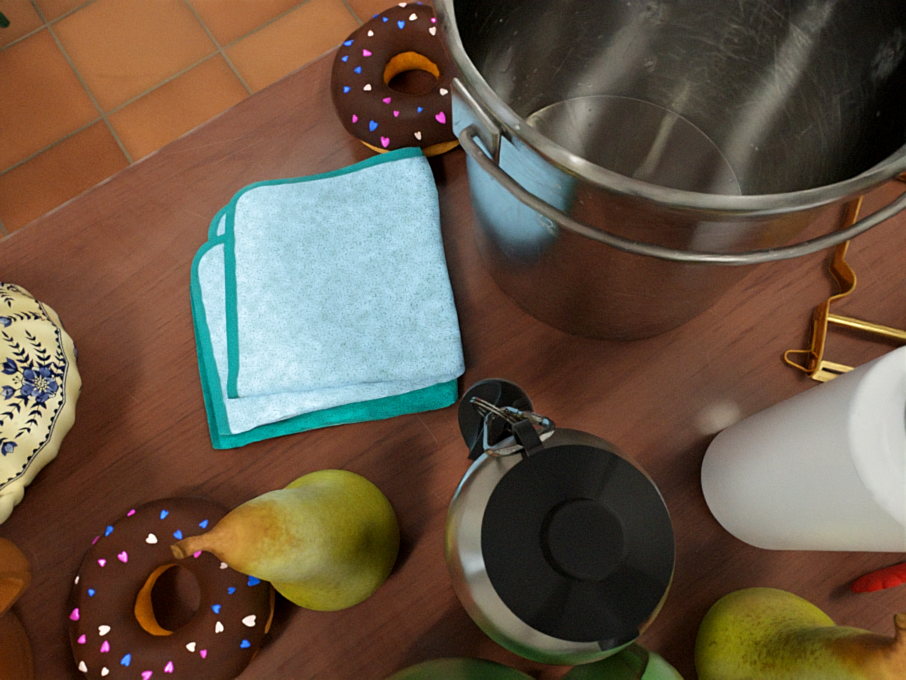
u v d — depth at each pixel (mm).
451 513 219
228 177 427
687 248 248
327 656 347
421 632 348
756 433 295
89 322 404
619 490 180
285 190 410
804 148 336
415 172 397
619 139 417
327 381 366
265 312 383
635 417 373
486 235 350
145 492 374
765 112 363
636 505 179
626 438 371
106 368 395
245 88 1538
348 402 369
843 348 379
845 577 346
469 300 397
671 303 316
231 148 433
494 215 311
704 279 286
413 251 384
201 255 402
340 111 406
